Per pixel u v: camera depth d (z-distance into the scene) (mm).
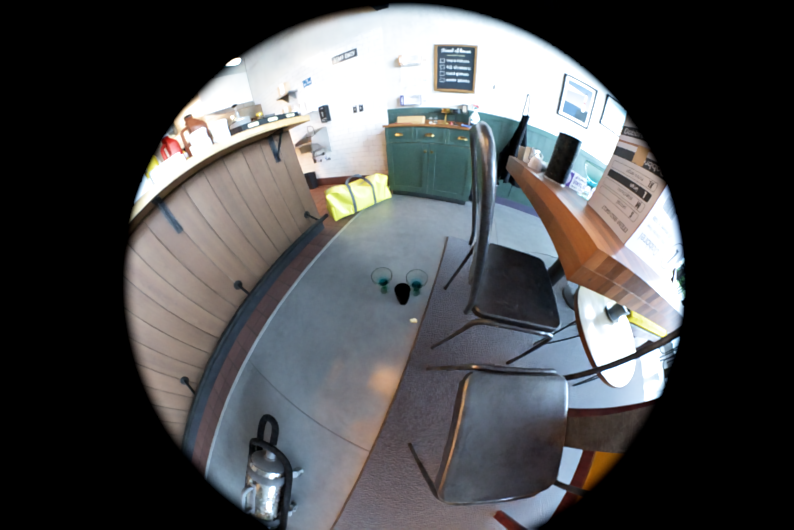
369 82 946
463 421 252
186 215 312
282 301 976
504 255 546
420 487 347
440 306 918
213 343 577
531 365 656
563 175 325
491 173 137
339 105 1235
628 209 132
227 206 544
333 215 1504
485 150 126
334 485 335
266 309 936
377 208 1675
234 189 544
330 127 1533
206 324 533
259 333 818
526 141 968
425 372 702
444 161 1324
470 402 276
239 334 799
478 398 282
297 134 1653
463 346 769
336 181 2358
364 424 559
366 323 881
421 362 734
